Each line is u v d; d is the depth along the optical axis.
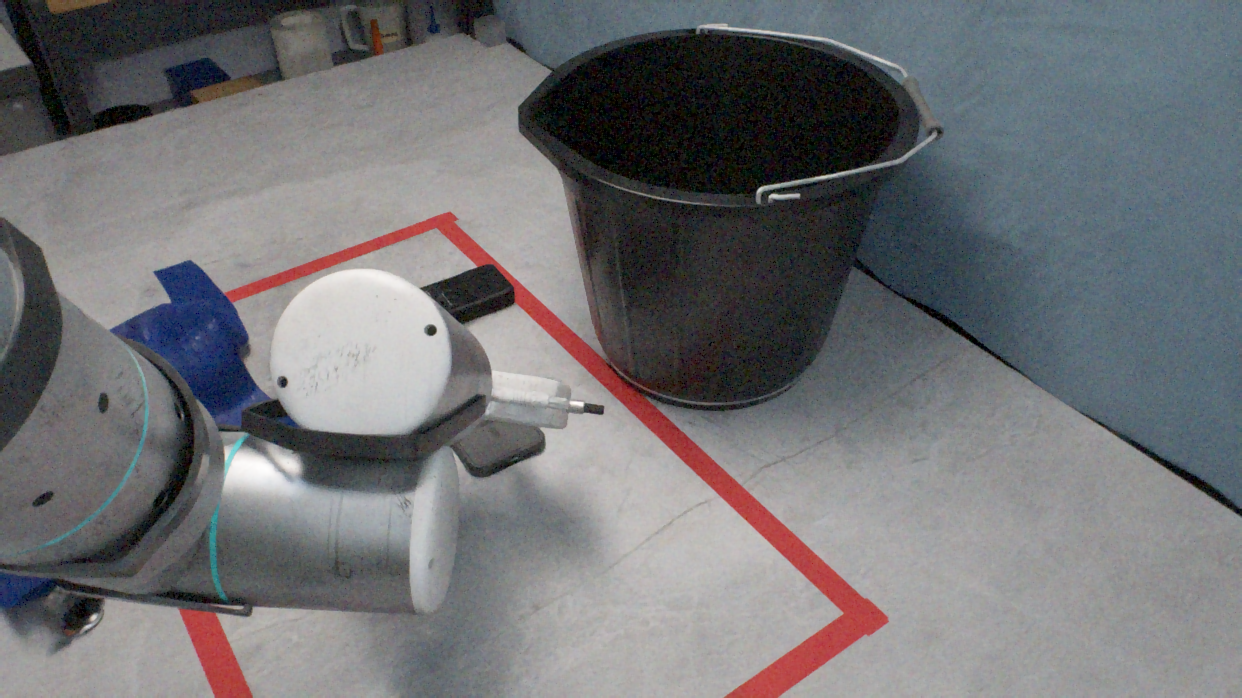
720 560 0.817
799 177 1.016
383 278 0.534
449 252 1.159
